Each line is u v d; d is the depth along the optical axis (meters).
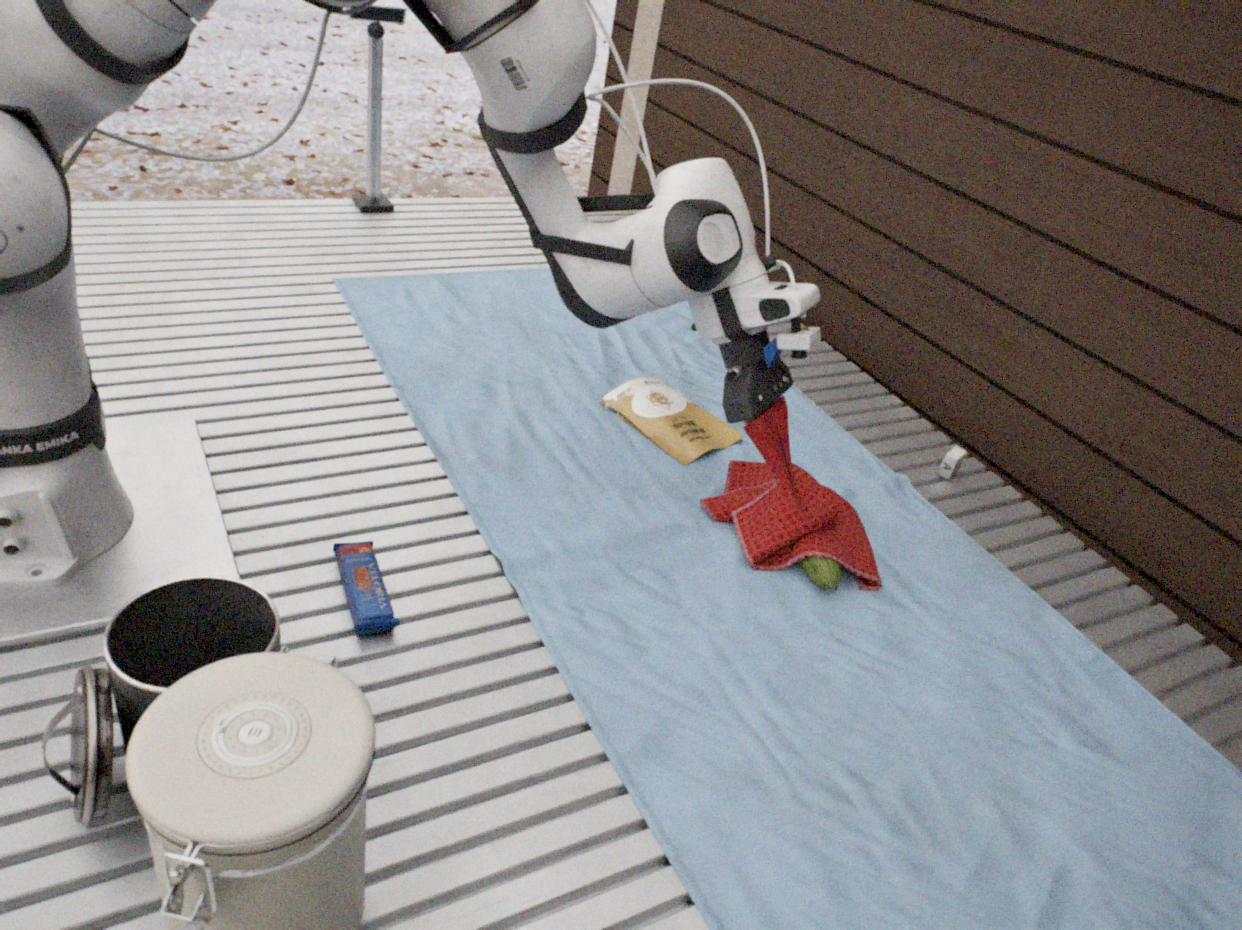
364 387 1.182
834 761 0.814
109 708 0.622
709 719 0.829
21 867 0.625
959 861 0.752
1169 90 1.101
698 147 1.867
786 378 1.042
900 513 1.149
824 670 0.903
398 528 0.970
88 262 1.327
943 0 1.336
